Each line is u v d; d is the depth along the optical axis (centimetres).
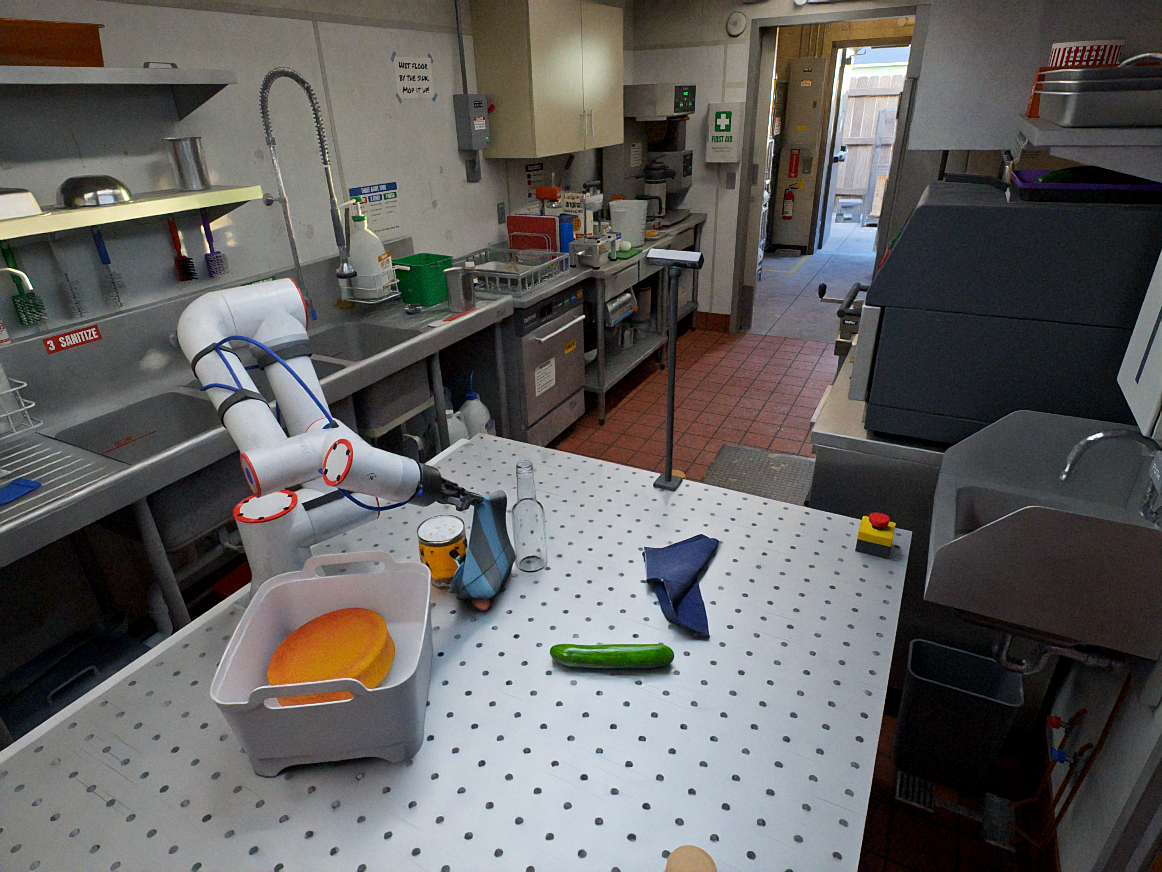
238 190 204.6
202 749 107.6
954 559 124.4
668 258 149.3
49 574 205.0
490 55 328.9
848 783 98.7
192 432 218.0
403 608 124.6
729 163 483.3
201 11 214.4
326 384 212.8
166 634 211.1
